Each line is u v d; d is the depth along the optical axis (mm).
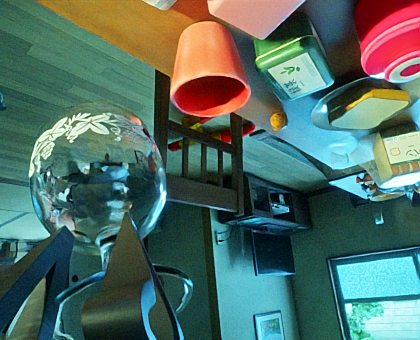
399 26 386
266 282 3563
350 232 3637
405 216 3328
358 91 609
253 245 3227
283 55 451
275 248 3495
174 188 954
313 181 3636
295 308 3866
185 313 3130
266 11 343
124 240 146
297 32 450
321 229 3850
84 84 1694
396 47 403
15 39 1375
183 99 490
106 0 413
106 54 1506
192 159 2744
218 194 1091
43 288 158
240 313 3098
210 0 336
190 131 1041
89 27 450
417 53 390
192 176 3129
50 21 1306
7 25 1305
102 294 109
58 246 167
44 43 1410
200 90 513
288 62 461
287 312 3713
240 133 1230
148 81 1719
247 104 672
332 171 2349
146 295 108
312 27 468
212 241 3086
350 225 3651
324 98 634
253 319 3220
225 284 3052
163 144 944
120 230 155
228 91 505
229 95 504
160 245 3528
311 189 3931
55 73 1595
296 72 484
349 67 587
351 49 542
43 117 1946
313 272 3814
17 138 2150
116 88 1750
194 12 443
